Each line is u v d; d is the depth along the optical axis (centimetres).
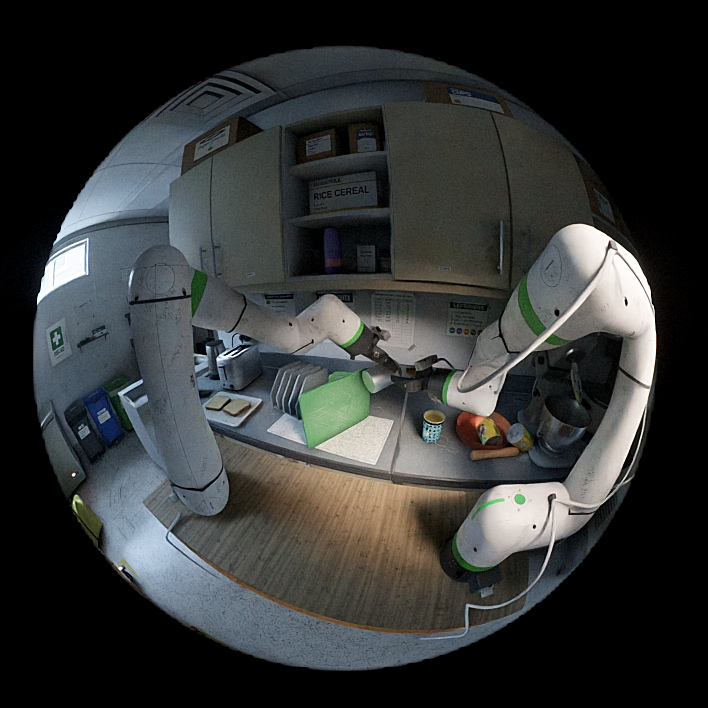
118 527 84.2
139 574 54.5
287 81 54.8
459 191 55.7
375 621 24.7
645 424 29.5
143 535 91.0
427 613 24.6
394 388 117.7
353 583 34.2
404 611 26.3
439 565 35.7
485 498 29.8
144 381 26.8
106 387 173.3
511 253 58.2
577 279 13.9
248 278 91.1
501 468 62.3
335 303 60.0
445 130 46.7
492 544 24.3
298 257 92.3
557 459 54.3
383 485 60.7
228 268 92.3
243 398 110.5
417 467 69.5
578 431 46.5
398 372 78.4
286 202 76.6
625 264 8.8
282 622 62.5
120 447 170.7
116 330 203.6
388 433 85.9
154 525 103.8
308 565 38.5
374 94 65.0
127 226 181.9
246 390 120.1
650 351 8.8
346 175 75.7
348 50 25.6
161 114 35.6
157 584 56.6
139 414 115.3
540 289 20.5
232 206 79.9
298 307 127.3
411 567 36.6
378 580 34.5
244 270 90.2
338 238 81.0
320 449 80.0
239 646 32.4
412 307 108.3
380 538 45.0
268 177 71.0
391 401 107.0
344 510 53.5
